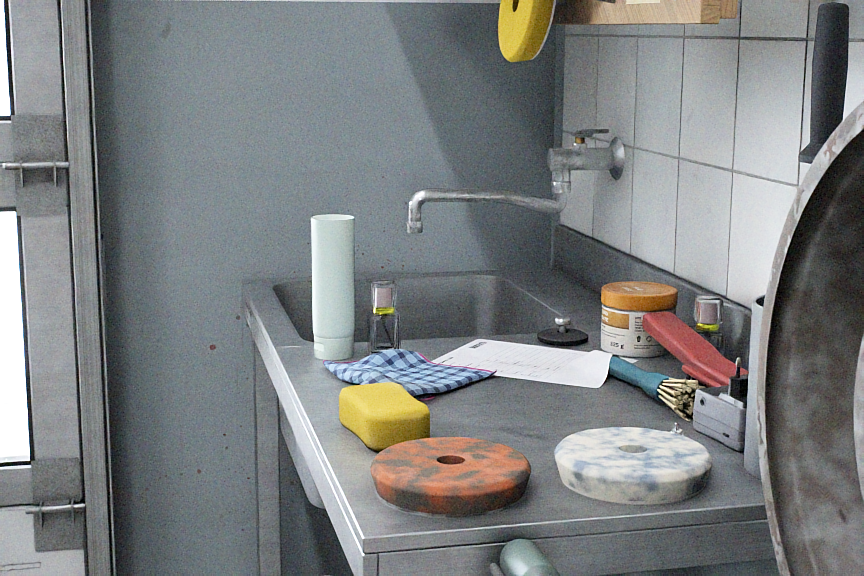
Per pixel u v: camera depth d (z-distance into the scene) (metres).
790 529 0.822
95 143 1.870
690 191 1.610
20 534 2.008
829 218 0.778
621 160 1.822
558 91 2.104
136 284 2.027
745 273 1.474
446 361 1.512
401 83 2.061
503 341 1.612
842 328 0.819
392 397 1.222
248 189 2.038
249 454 2.121
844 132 0.727
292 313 1.986
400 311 2.026
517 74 2.101
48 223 1.928
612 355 1.488
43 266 1.938
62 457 2.000
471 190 1.804
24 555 2.016
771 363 0.836
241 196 2.038
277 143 2.035
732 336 1.490
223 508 2.128
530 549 0.979
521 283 1.979
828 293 0.811
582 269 1.978
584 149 1.825
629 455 1.099
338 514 1.106
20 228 1.924
